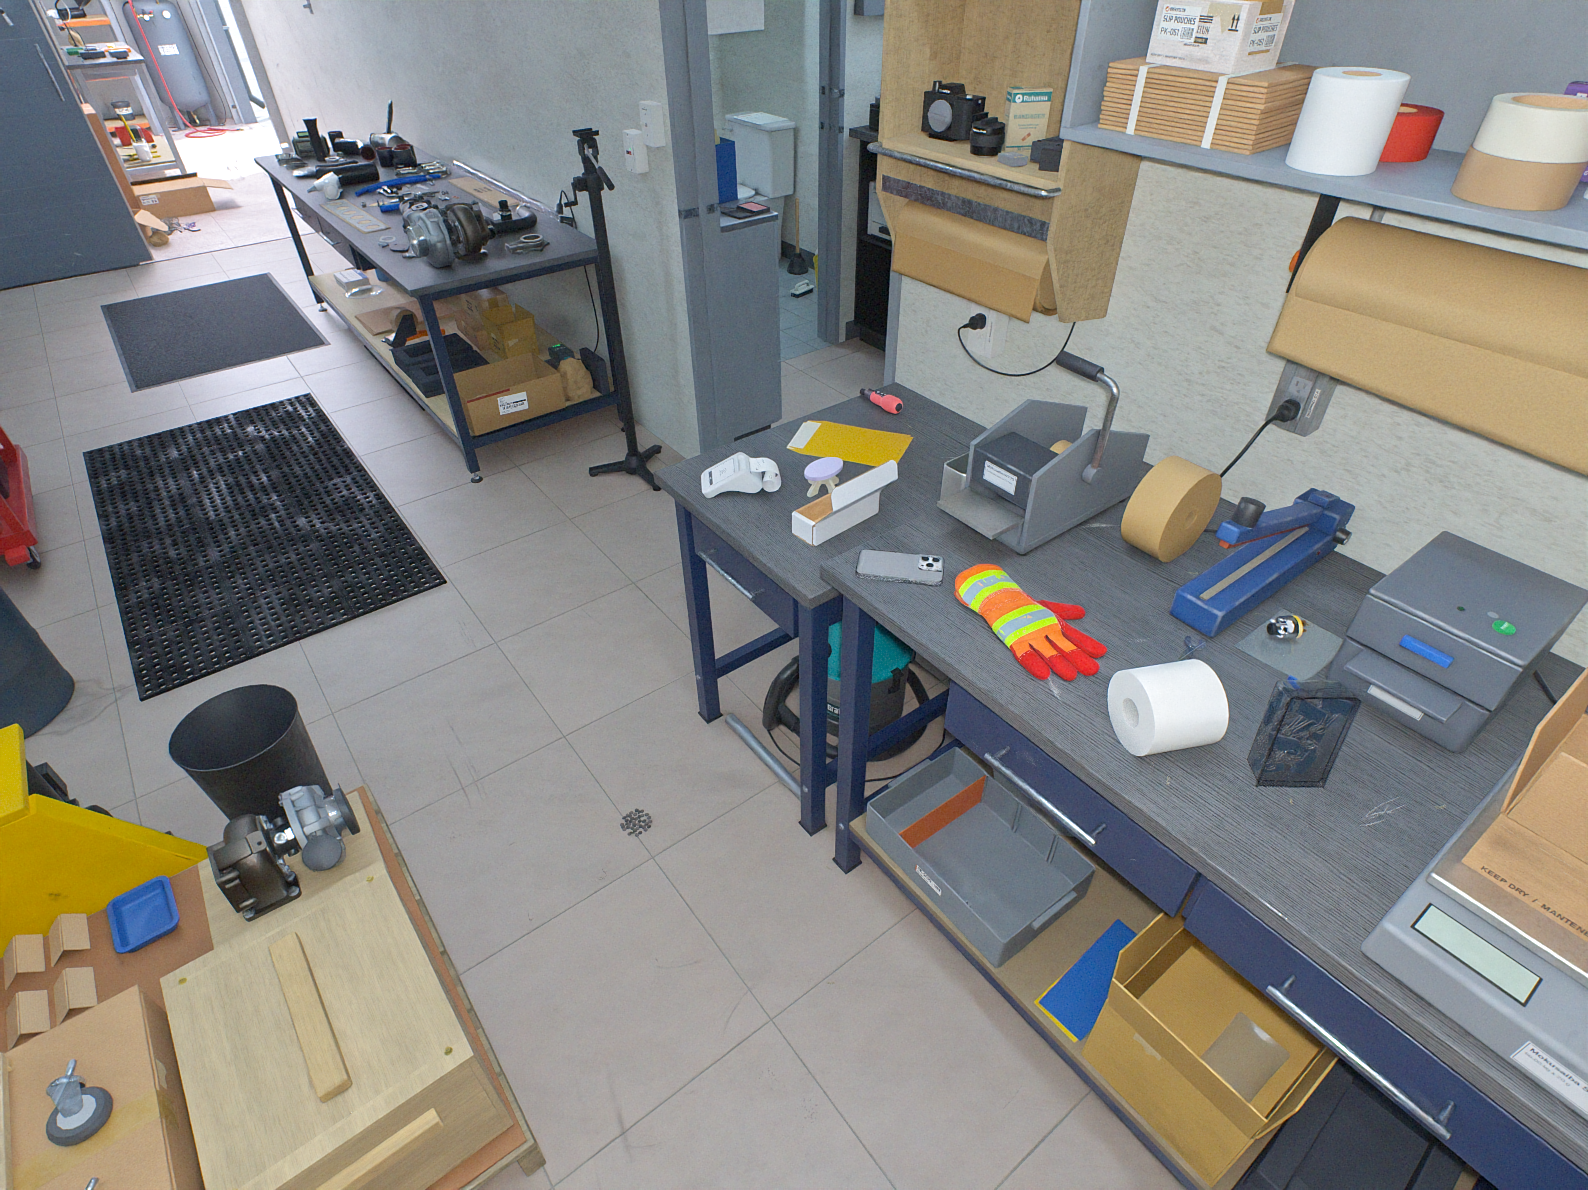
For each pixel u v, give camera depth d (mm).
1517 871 887
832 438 2053
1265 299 1460
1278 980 1068
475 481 3427
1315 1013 1041
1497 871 904
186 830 2160
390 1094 1269
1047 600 1423
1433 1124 916
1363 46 1182
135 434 3770
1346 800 1105
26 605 2858
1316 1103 1340
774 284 3249
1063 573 1479
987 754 1314
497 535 3147
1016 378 1969
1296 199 1362
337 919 1488
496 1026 1777
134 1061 1282
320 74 5798
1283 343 1208
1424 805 1098
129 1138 1202
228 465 3539
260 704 2122
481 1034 1645
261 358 4369
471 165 4208
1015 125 1589
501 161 3887
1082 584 1455
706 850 2100
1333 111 1026
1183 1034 1551
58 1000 1684
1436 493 1368
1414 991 898
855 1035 1756
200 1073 1295
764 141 4929
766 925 1946
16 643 2342
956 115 1639
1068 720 1216
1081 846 1867
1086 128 1283
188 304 4964
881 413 2153
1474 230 1199
